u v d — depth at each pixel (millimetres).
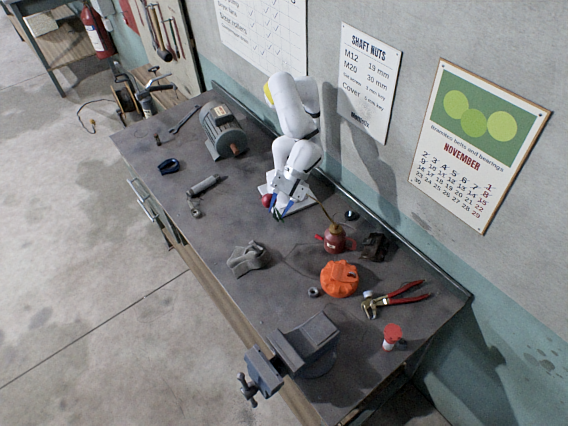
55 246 2644
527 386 1284
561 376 1138
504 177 945
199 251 1474
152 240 2638
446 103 971
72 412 1995
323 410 1119
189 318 2281
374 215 1479
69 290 2431
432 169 1124
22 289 2451
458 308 1290
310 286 1363
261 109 1824
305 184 1216
